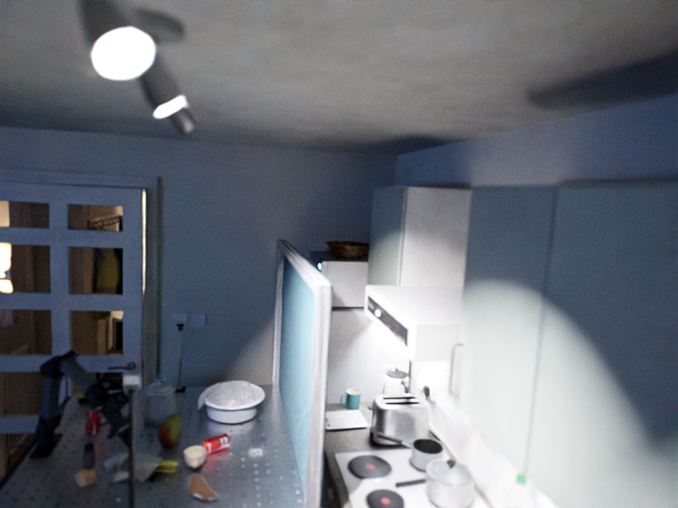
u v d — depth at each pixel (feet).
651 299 2.578
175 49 3.157
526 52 2.823
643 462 2.598
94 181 9.009
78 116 6.740
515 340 3.828
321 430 4.992
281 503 5.793
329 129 6.673
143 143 9.151
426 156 8.539
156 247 9.393
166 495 5.826
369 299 6.397
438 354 4.832
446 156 7.699
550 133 5.105
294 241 9.995
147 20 2.481
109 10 1.640
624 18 2.243
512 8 2.198
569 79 3.370
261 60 3.311
